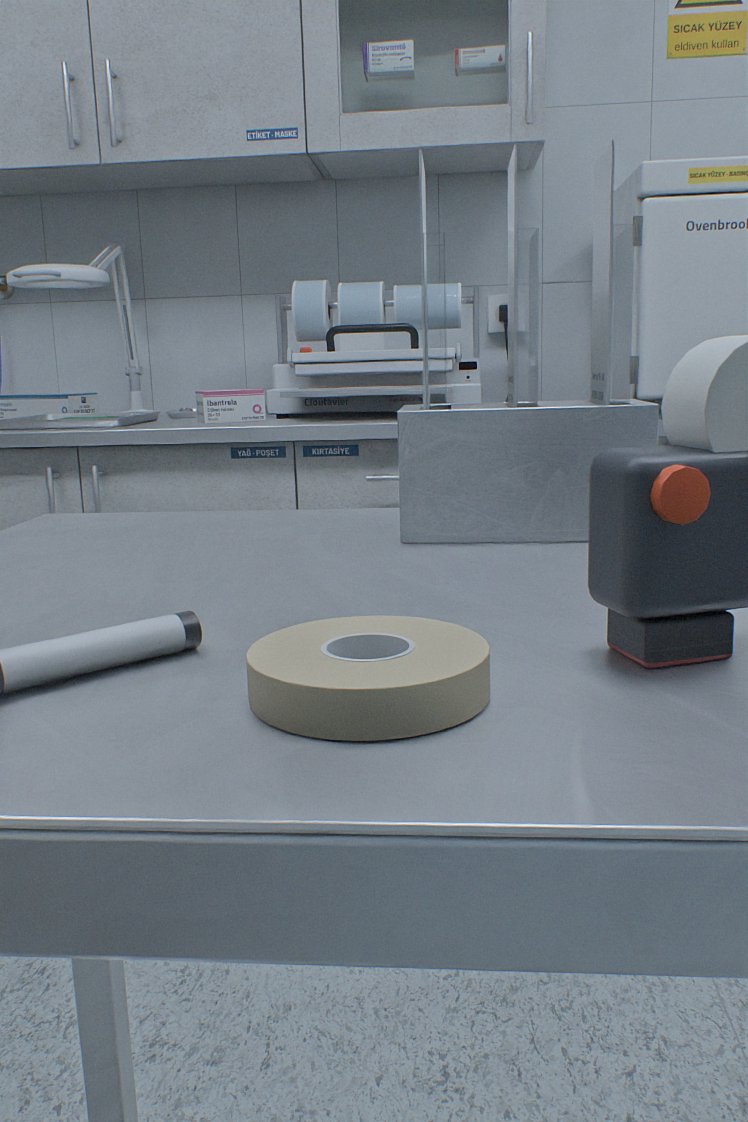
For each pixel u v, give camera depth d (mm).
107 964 842
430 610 467
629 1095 1320
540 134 1931
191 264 2360
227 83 1966
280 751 302
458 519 632
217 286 2365
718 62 2159
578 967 256
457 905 255
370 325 1968
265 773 286
